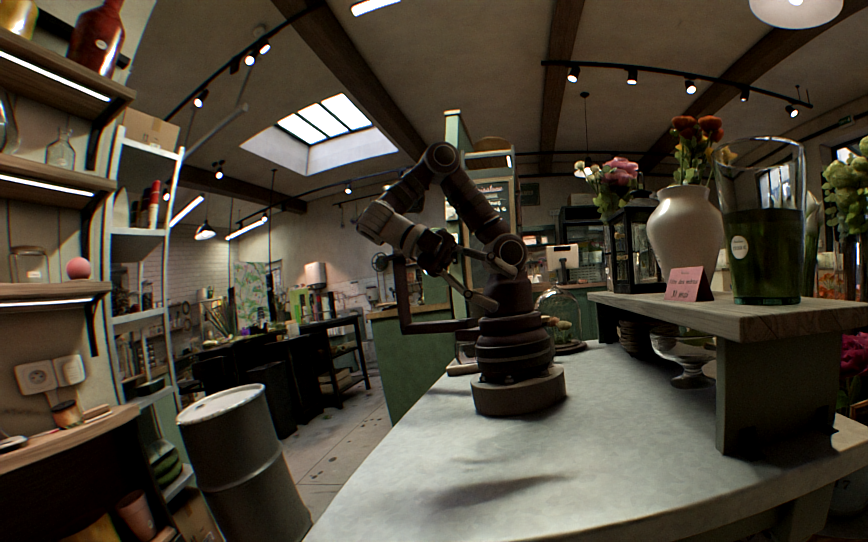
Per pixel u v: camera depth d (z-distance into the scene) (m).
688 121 0.509
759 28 1.861
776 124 3.754
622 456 0.374
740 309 0.326
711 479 0.314
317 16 0.658
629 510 0.278
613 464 0.358
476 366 0.785
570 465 0.359
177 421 0.322
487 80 2.441
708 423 0.443
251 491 0.543
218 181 1.519
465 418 0.502
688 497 0.290
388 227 0.340
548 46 2.073
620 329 0.852
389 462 0.355
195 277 2.164
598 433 0.437
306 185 3.282
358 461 1.673
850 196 0.875
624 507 0.282
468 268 1.864
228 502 0.444
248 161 1.790
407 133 2.799
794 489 0.312
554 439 0.425
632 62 2.469
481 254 0.391
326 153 3.053
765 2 0.924
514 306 0.523
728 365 0.337
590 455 0.380
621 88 2.945
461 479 0.328
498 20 1.641
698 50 2.270
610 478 0.331
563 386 0.579
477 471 0.346
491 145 1.819
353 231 4.283
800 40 1.734
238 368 1.557
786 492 0.310
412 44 1.596
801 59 2.208
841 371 0.557
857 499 0.715
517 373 0.523
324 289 4.271
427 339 1.900
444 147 0.415
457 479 0.328
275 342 1.958
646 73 2.671
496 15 1.577
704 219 0.521
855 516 0.733
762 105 3.259
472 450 0.396
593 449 0.394
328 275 4.264
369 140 3.242
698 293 0.481
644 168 5.214
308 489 1.285
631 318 0.895
